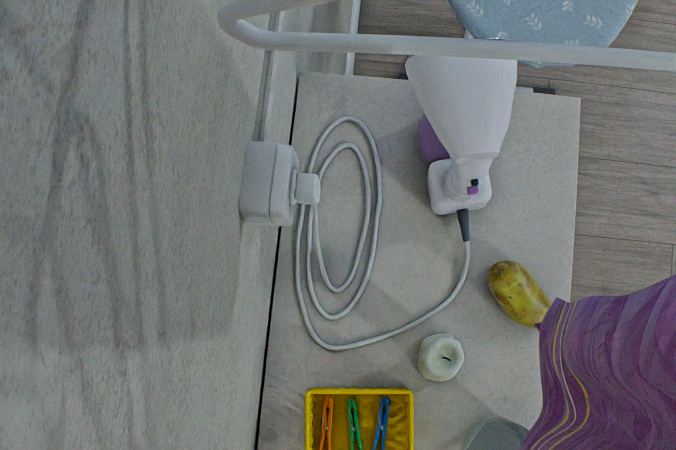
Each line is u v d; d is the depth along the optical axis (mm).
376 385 1020
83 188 381
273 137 947
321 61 1377
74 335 385
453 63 795
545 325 542
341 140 1072
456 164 854
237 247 792
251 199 777
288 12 960
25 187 317
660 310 285
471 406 1010
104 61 390
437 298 1033
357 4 1948
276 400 1022
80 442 401
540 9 1047
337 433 1009
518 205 1047
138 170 464
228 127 697
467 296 1032
